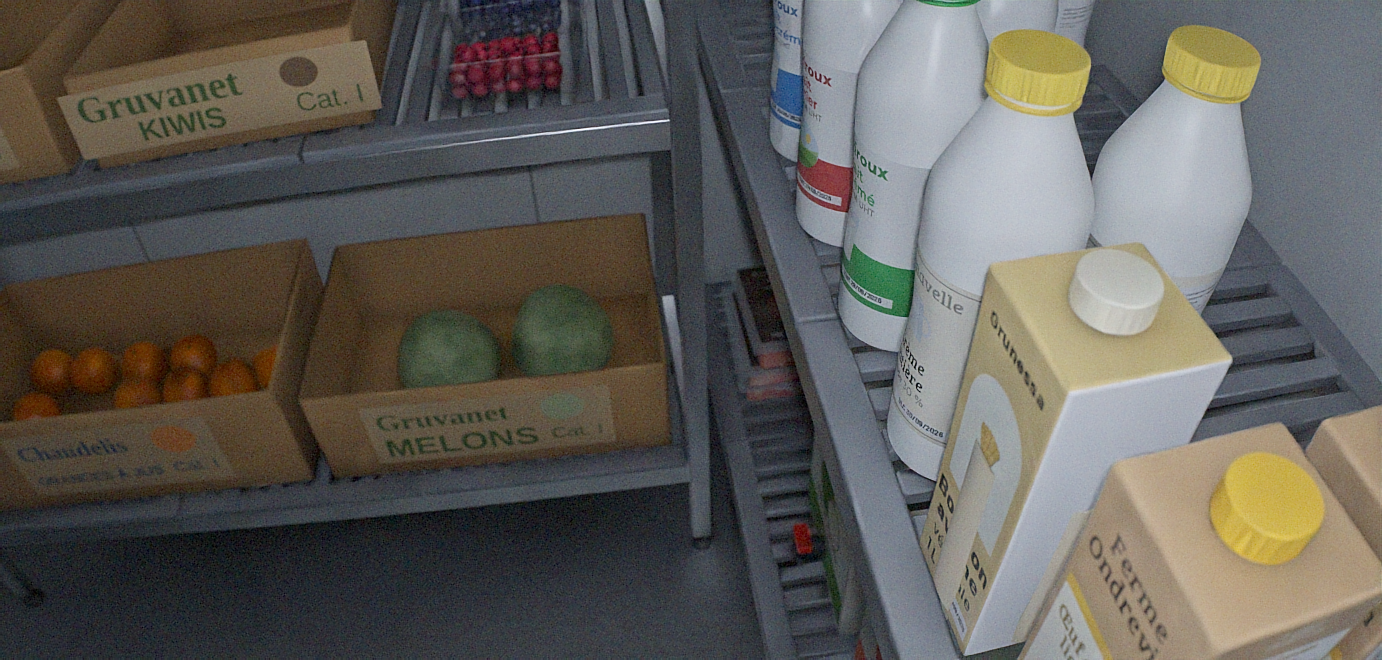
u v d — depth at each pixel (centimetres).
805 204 67.1
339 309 125.6
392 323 137.0
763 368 119.0
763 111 82.1
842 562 93.0
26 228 80.9
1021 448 34.9
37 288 123.5
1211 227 40.4
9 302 122.8
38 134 77.6
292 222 130.0
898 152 49.6
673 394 125.6
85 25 84.8
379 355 132.1
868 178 52.4
